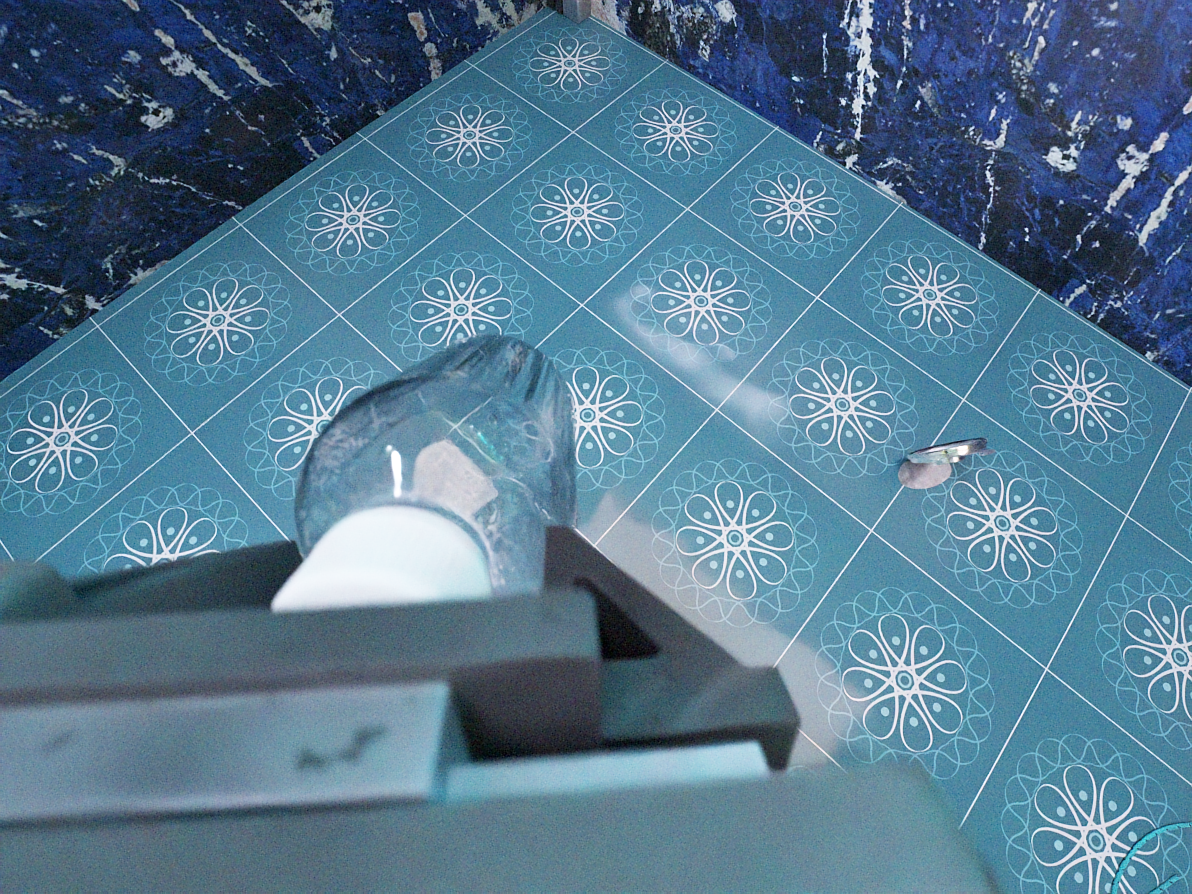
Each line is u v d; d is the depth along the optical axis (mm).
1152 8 347
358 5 507
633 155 589
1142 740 394
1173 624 424
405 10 544
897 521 450
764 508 452
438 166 578
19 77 364
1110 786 383
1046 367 506
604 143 594
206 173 502
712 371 497
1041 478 466
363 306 514
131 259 501
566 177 576
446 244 541
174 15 407
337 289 520
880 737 393
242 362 491
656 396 486
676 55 633
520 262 535
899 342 512
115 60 398
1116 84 388
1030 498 460
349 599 66
